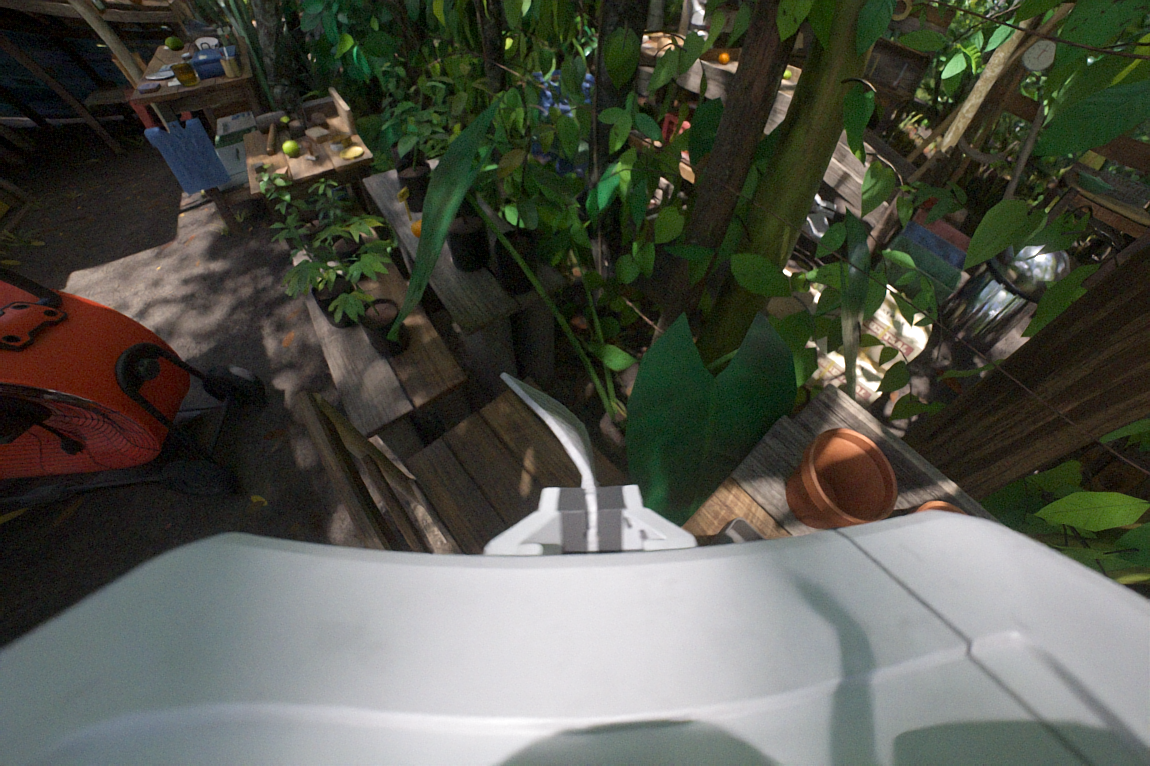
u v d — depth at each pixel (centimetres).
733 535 45.2
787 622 5.6
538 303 105.9
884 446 47.3
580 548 10.9
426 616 5.7
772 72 59.1
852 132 56.8
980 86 164.2
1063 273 131.9
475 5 123.7
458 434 84.1
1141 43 39.1
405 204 107.2
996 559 6.1
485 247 97.9
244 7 232.5
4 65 216.8
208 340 133.3
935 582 5.9
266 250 174.2
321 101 147.7
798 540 7.9
